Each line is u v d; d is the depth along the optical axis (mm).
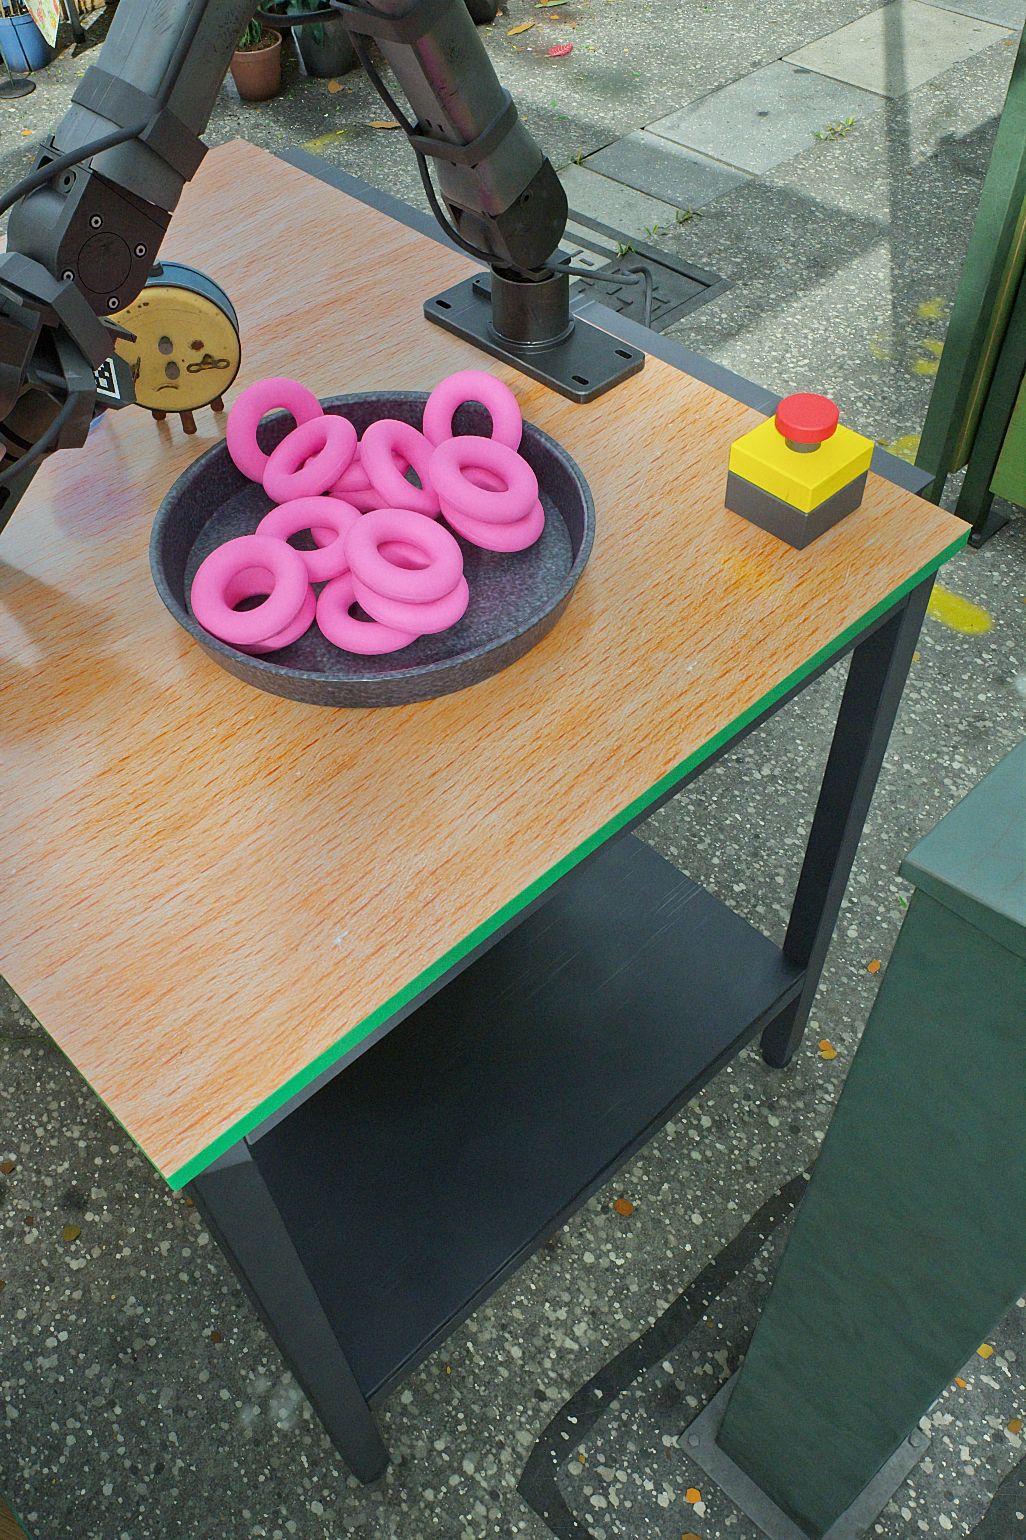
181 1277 1336
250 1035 651
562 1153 1171
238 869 717
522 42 3288
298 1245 1125
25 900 708
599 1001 1269
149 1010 662
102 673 817
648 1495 1197
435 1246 1121
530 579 858
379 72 3198
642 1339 1284
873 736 1020
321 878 711
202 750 773
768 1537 1171
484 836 727
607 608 842
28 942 690
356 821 736
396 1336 1074
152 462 955
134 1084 636
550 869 713
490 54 3247
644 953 1302
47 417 735
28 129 3051
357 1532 1185
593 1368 1269
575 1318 1299
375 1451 1151
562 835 725
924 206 2700
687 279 2552
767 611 836
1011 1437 1219
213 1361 1283
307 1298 838
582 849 728
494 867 713
